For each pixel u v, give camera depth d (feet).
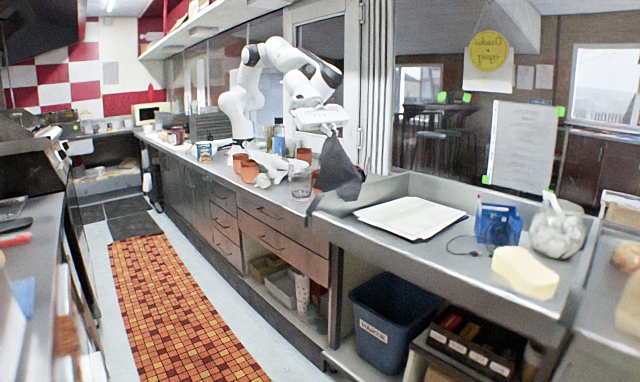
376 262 2.611
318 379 4.093
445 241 2.924
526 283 1.951
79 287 3.511
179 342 4.620
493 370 2.313
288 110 3.509
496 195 3.285
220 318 5.297
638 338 1.295
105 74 11.472
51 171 3.726
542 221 2.588
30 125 5.092
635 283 1.299
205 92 14.911
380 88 4.632
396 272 2.460
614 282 1.804
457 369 2.506
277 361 4.415
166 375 3.924
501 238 2.664
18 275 1.834
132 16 11.496
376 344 3.549
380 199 3.861
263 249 5.951
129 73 12.154
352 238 2.785
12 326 1.167
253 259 5.850
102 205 10.624
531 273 2.032
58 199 3.523
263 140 7.794
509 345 2.548
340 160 3.445
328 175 3.542
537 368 2.096
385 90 4.559
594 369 1.427
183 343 4.609
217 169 5.238
